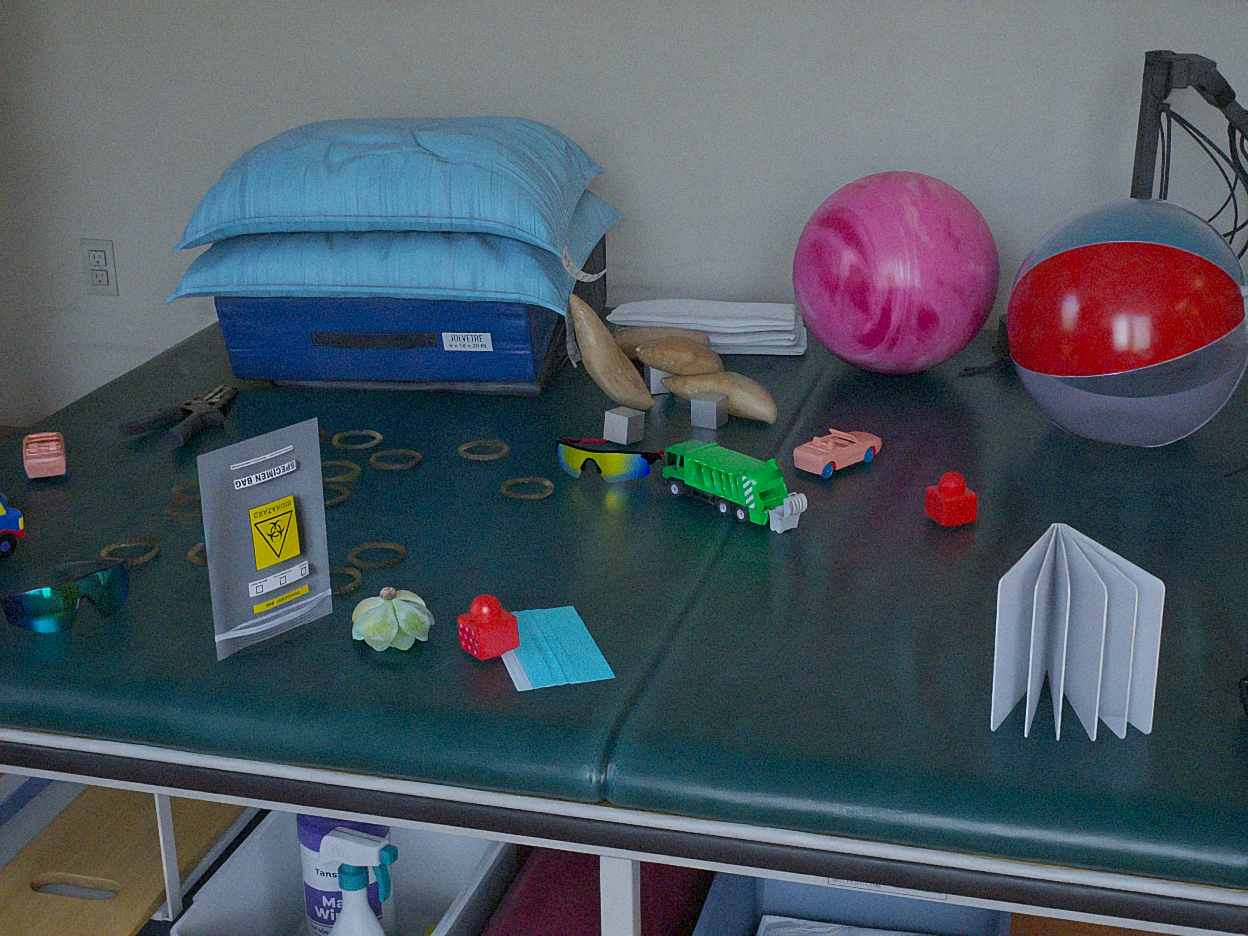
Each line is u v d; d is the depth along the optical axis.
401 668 1.806
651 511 2.196
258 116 3.403
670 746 1.659
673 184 3.234
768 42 3.103
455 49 3.256
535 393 2.608
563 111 3.242
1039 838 1.552
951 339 2.580
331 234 2.556
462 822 1.708
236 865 2.100
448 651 1.840
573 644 1.847
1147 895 1.546
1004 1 2.978
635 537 2.124
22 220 3.616
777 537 2.110
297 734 1.729
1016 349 2.374
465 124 2.677
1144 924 1.594
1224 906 1.530
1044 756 1.626
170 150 3.476
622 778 1.647
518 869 2.384
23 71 3.502
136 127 3.479
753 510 2.137
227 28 3.359
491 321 2.553
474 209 2.483
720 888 2.035
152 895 2.010
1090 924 2.250
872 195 2.564
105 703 1.784
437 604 1.956
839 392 2.615
